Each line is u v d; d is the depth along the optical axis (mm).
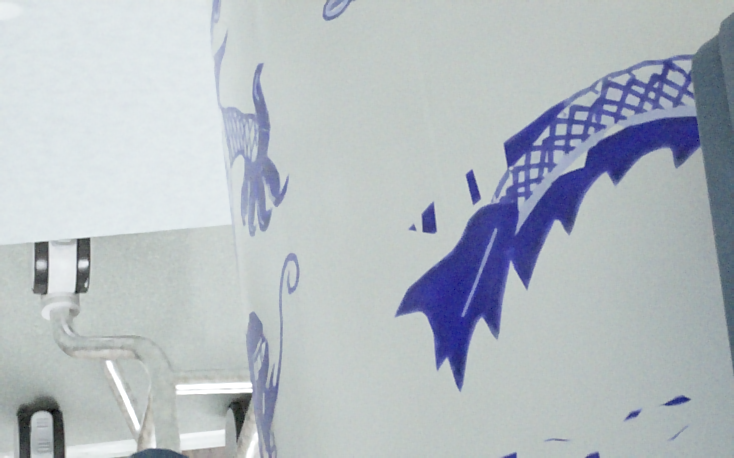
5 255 1986
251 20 182
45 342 2177
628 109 143
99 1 248
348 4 166
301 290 162
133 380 2301
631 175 140
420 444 142
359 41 163
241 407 2366
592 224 140
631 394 132
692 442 128
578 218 140
